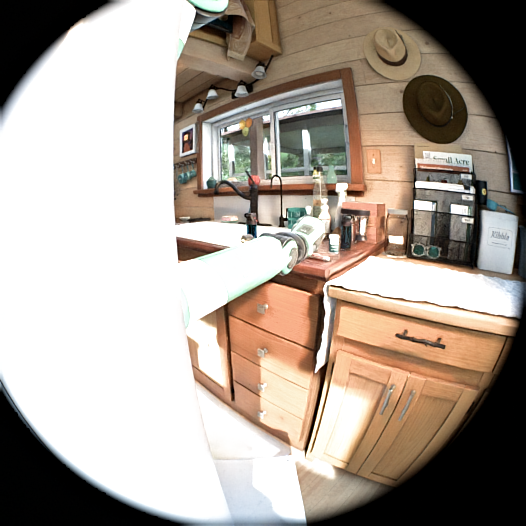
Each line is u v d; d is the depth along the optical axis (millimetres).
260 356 880
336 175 1307
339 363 648
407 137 892
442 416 403
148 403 65
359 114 1036
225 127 1920
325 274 646
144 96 58
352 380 628
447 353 412
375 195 1077
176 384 81
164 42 60
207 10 212
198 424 99
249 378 1002
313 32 1046
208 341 1198
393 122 921
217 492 114
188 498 79
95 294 52
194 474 86
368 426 587
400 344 509
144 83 57
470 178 663
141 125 59
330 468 739
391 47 715
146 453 62
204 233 1294
